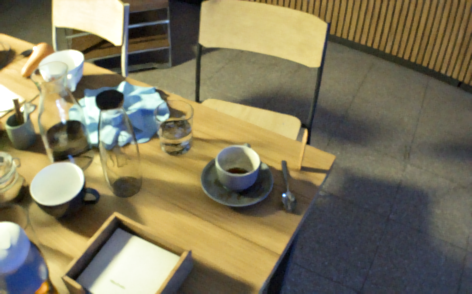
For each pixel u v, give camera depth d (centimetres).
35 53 103.5
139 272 59.0
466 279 141.4
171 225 70.0
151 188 76.1
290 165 82.0
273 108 219.4
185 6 318.4
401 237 158.4
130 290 56.7
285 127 136.4
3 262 40.9
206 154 83.5
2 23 305.4
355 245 155.6
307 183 78.5
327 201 172.3
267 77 242.0
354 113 219.4
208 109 94.6
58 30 287.4
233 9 127.0
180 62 251.6
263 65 252.1
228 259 65.4
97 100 61.7
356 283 142.7
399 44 252.9
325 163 82.7
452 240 156.5
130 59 253.6
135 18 263.1
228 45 133.5
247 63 253.2
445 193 176.9
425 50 244.9
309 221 164.2
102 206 72.3
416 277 143.8
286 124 137.6
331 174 184.3
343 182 180.8
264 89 232.4
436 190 178.3
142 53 259.4
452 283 140.6
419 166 190.1
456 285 139.7
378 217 166.2
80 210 71.3
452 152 198.9
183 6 318.4
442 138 207.2
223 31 131.3
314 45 123.8
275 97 227.0
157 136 87.1
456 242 155.6
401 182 181.7
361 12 251.8
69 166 72.1
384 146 200.1
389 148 199.1
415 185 180.5
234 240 68.3
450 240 156.6
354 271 146.7
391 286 141.3
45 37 279.3
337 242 156.6
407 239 157.6
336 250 153.8
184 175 79.0
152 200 74.0
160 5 216.7
